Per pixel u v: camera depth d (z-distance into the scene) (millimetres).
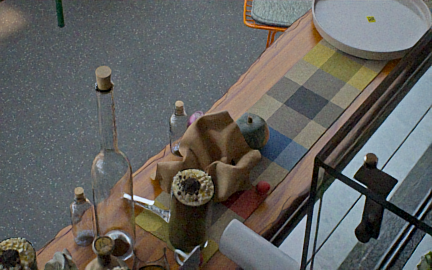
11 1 3512
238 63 3224
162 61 3224
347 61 1661
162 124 2952
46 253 1287
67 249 1293
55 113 2984
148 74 3162
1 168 2772
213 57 3250
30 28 3370
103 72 1081
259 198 1378
